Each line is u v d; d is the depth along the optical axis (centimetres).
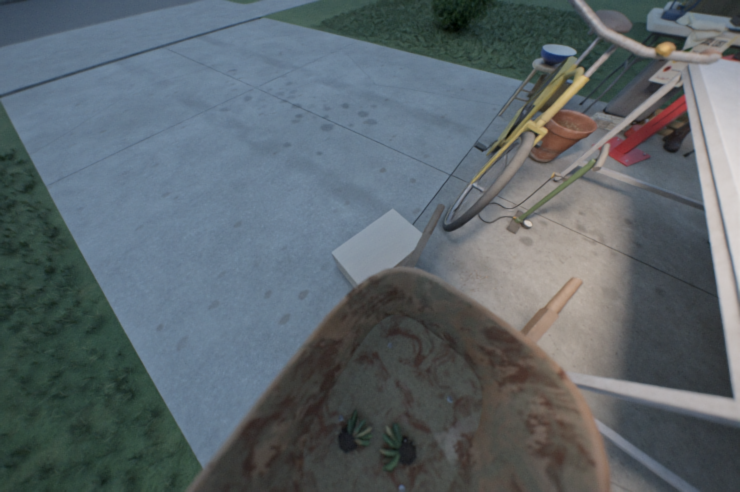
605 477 31.9
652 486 74.3
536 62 172.6
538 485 36.7
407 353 61.8
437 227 137.3
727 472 75.6
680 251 125.3
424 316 60.2
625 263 121.6
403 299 58.9
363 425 51.2
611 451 79.5
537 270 120.1
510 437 44.4
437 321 57.7
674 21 138.5
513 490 38.7
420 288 53.6
